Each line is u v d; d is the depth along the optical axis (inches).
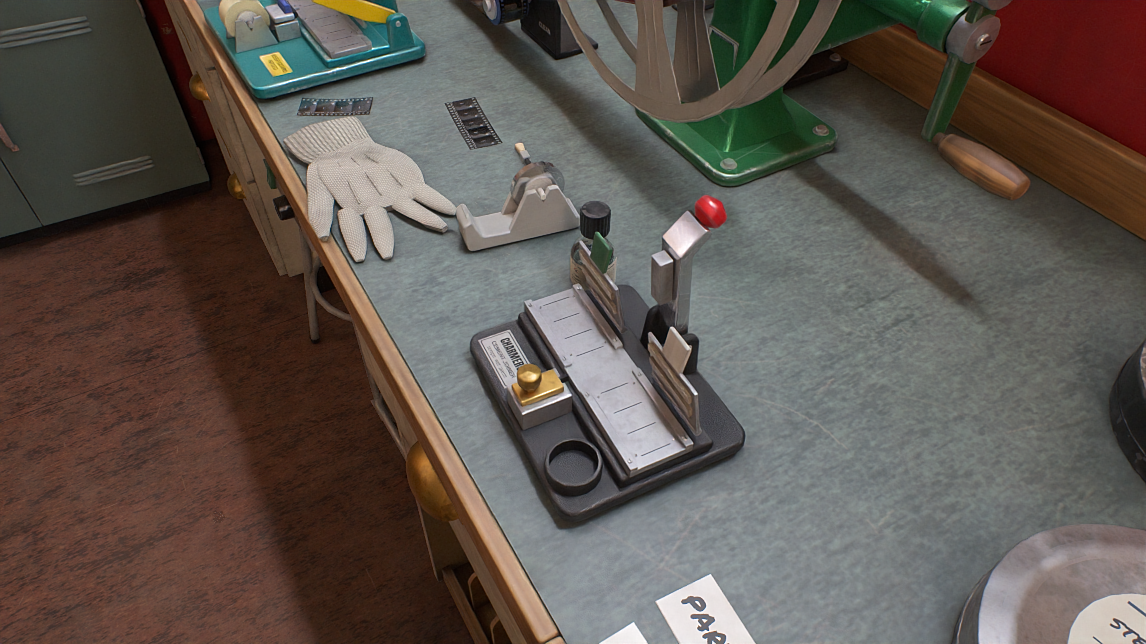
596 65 29.51
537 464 20.66
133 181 80.13
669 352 19.61
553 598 18.89
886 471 21.52
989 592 17.27
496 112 33.61
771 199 29.76
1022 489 21.22
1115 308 26.01
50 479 61.58
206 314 73.93
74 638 53.27
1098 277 27.03
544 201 26.88
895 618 18.72
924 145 32.37
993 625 16.77
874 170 31.13
